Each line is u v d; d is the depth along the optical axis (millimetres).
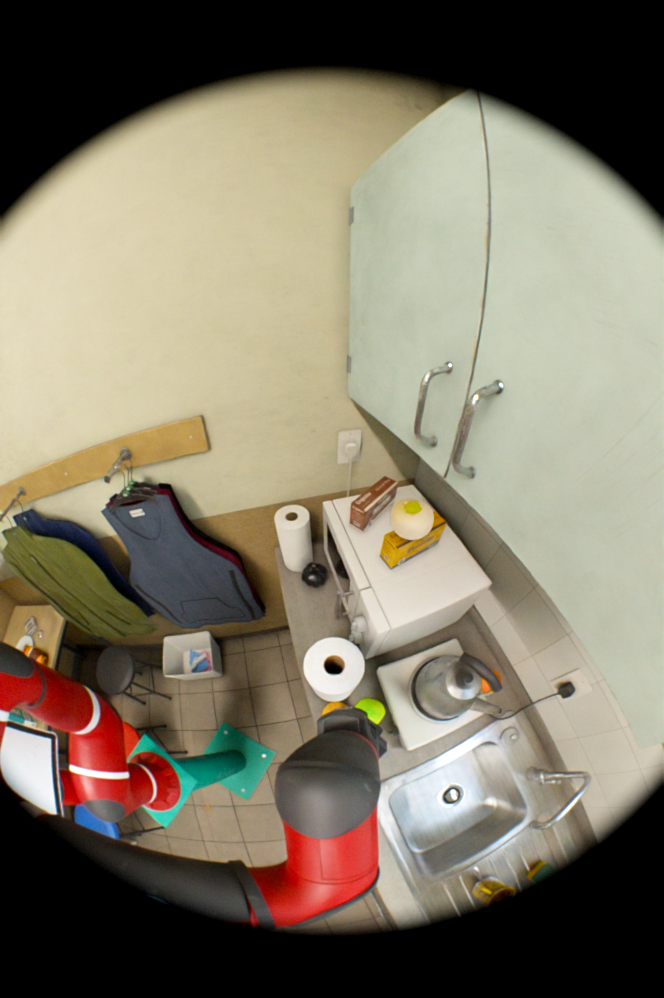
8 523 442
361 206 271
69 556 489
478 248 143
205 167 159
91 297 266
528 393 169
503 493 228
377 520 707
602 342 84
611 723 157
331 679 403
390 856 160
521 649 481
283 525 733
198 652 1315
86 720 172
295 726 1024
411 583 542
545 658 396
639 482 85
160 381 473
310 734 990
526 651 462
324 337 535
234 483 729
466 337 218
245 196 247
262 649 1402
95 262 215
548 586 176
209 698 1099
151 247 259
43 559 453
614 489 107
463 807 290
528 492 195
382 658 623
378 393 464
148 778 260
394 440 802
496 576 586
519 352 162
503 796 262
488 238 126
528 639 461
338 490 871
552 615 395
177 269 321
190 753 795
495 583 591
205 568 767
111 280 267
